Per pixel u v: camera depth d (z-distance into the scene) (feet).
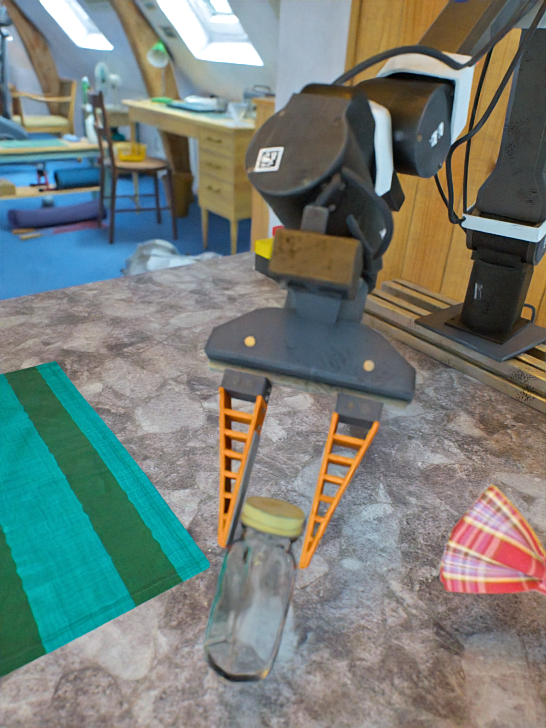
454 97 1.169
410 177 4.433
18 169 17.121
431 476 1.744
